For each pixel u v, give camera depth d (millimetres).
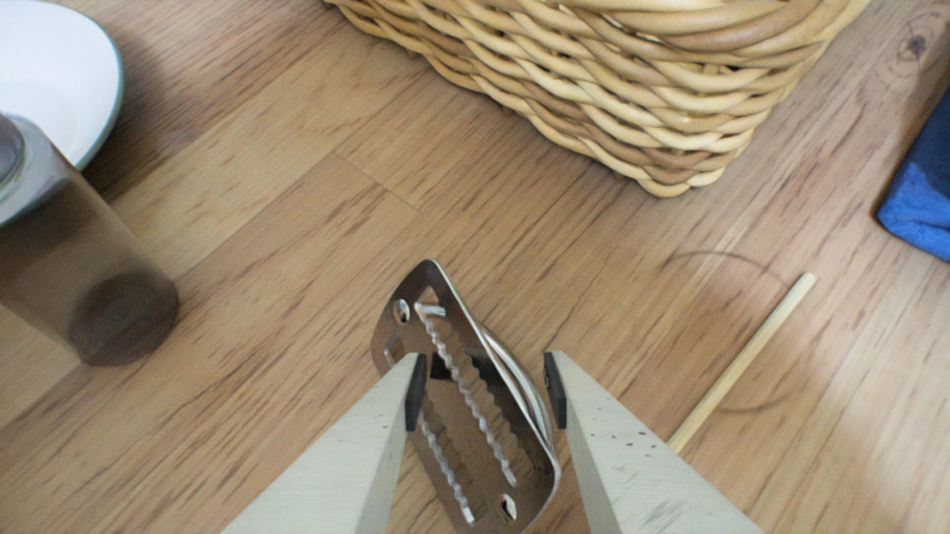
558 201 221
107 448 185
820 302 199
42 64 245
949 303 198
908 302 198
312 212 222
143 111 248
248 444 184
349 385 192
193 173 233
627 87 174
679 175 200
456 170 229
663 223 215
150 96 252
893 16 258
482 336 159
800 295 197
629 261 209
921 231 203
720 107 166
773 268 206
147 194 229
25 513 177
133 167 235
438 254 213
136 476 181
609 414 127
